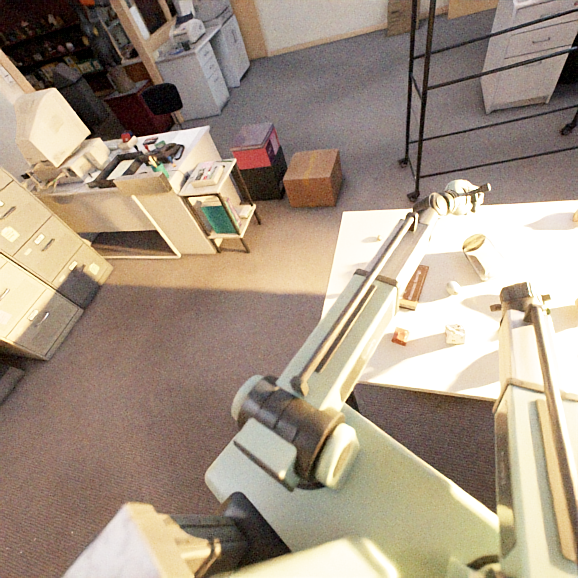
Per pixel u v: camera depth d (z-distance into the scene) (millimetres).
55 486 1814
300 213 2682
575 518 308
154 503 1619
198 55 3894
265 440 408
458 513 453
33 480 1872
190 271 2610
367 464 517
